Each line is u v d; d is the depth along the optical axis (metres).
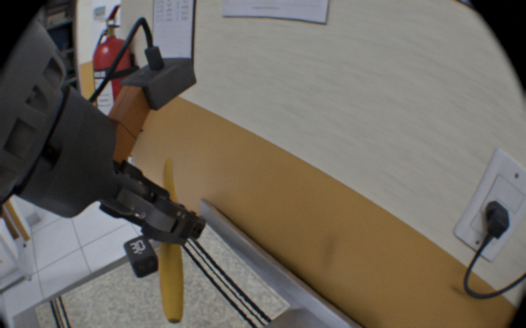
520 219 0.157
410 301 0.325
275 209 0.487
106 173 0.130
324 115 0.329
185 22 0.449
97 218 1.770
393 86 0.241
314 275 0.478
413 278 0.310
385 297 0.363
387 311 0.368
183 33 0.469
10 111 0.060
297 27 0.293
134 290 0.470
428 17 0.168
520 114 0.131
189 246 0.579
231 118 0.476
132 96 0.152
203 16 0.409
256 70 0.381
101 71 0.642
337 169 0.350
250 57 0.377
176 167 0.760
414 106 0.232
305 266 0.488
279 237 0.513
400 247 0.314
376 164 0.300
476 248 0.215
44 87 0.076
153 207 0.142
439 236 0.261
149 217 0.141
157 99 0.158
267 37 0.336
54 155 0.105
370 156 0.303
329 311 0.429
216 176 0.600
